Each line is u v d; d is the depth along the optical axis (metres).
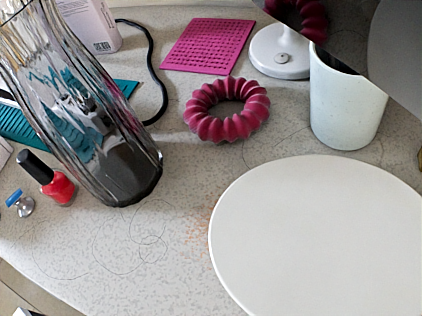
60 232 0.306
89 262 0.281
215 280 0.251
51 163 0.360
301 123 0.317
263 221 0.186
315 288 0.159
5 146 0.375
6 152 0.378
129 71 0.420
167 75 0.398
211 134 0.308
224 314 0.235
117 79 0.412
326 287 0.157
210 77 0.380
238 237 0.184
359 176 0.187
